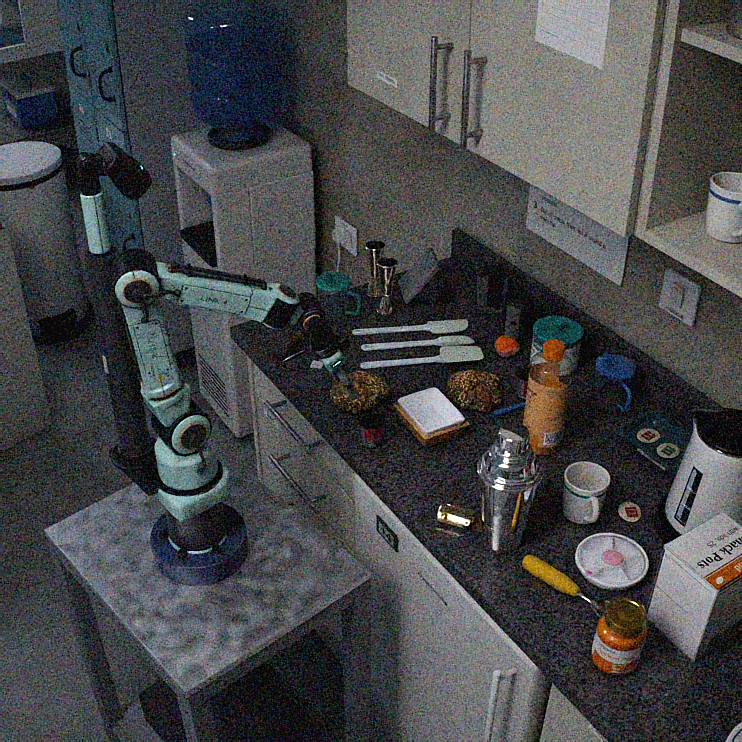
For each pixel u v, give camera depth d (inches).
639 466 69.49
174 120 120.28
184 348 139.18
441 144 91.24
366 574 66.13
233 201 108.26
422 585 67.80
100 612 103.93
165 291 52.94
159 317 54.48
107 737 91.02
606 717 52.32
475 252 90.84
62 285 144.69
